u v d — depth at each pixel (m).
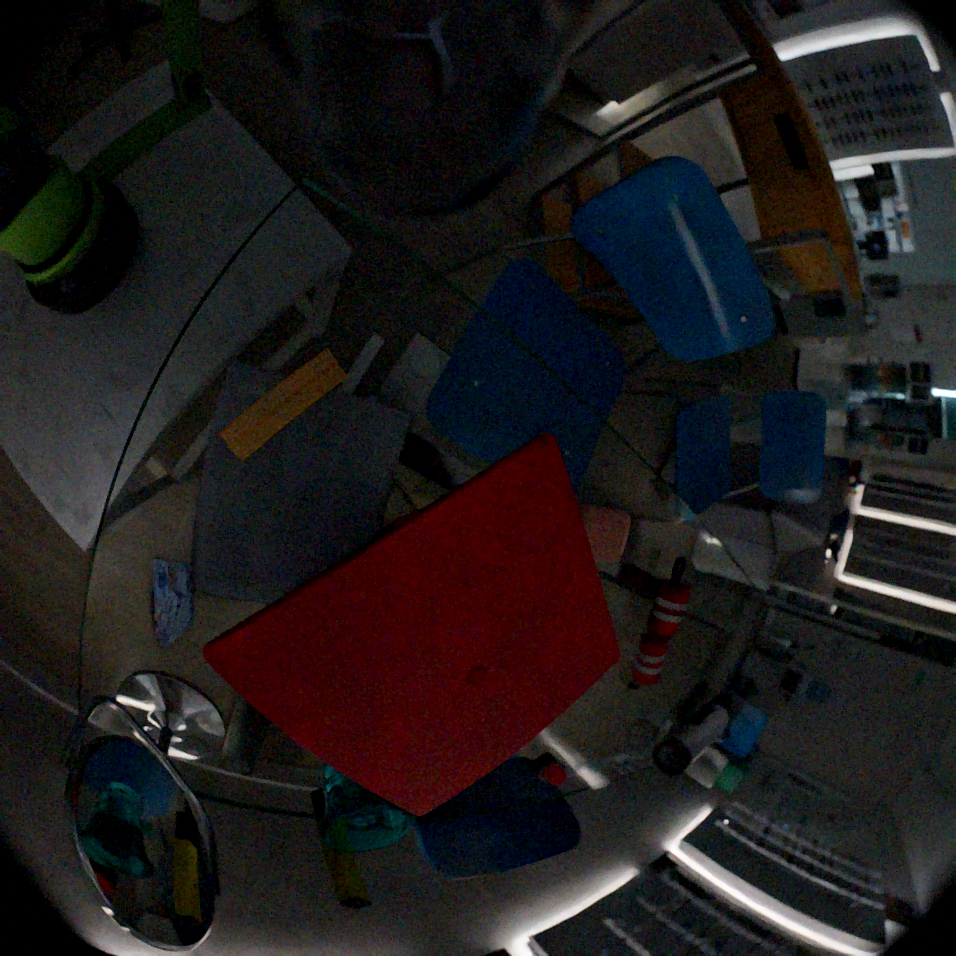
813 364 2.823
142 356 0.288
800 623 3.300
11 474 0.391
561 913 0.611
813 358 2.840
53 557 0.489
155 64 0.317
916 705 1.487
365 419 0.263
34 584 0.436
